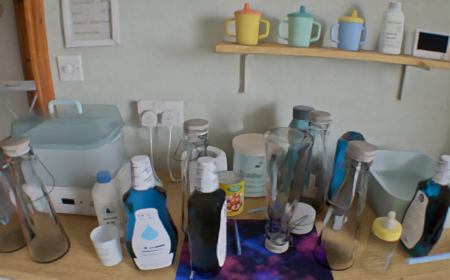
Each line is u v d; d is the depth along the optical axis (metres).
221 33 0.850
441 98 0.922
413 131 0.971
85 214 0.721
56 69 0.883
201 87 0.913
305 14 0.711
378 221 0.563
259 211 0.790
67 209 0.715
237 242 0.654
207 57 0.877
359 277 0.562
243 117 0.952
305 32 0.734
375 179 0.766
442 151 1.003
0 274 0.524
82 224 0.696
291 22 0.734
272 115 0.949
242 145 0.812
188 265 0.594
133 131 0.970
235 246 0.656
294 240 0.678
